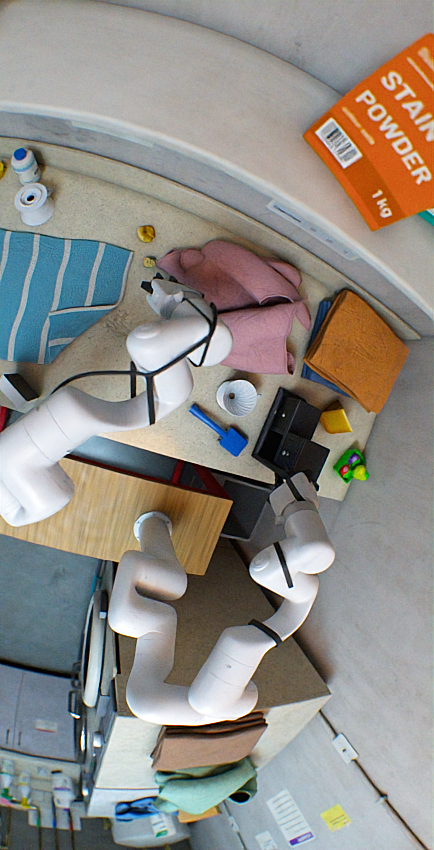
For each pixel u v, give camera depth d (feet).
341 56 0.577
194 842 2.805
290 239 2.422
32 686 5.109
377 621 2.658
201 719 1.477
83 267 2.202
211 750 1.805
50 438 1.196
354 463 3.392
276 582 1.596
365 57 0.537
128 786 2.028
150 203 2.241
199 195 2.074
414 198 0.744
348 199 0.948
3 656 5.499
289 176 0.859
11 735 3.508
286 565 1.566
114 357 2.488
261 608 3.862
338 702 2.577
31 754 3.322
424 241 1.113
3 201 1.778
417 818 0.975
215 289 2.393
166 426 2.777
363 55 0.530
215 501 3.250
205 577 4.201
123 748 1.780
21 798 2.533
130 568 2.020
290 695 2.407
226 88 0.686
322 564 1.564
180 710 1.387
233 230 2.485
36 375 2.292
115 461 5.559
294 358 3.044
